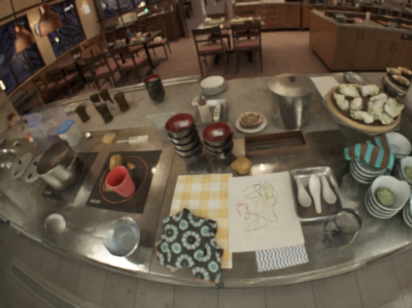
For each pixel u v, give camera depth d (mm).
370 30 2475
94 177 732
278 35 4881
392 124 682
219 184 716
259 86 1268
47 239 439
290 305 836
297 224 574
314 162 772
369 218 555
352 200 620
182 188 703
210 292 915
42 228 470
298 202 637
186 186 711
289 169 755
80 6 3854
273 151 786
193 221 571
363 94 868
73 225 525
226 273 462
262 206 635
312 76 1345
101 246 485
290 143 856
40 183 662
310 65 3300
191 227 552
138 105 1200
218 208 637
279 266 472
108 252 473
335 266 452
